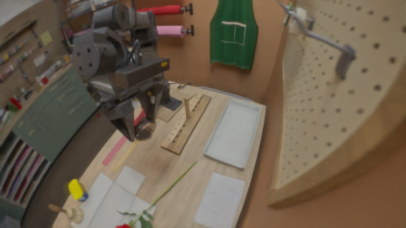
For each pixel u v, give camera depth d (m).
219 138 0.617
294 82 0.294
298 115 0.225
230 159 0.549
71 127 1.551
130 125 0.262
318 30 0.172
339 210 0.074
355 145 0.066
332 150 0.100
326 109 0.131
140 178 0.501
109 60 0.197
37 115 1.021
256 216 0.299
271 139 0.485
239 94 1.334
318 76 0.168
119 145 0.603
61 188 1.136
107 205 0.415
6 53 0.605
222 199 0.444
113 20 0.212
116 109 0.234
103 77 1.580
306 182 0.122
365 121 0.060
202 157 0.564
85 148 1.559
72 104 1.503
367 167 0.058
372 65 0.056
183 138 0.599
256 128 0.600
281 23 0.743
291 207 0.167
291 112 0.271
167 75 1.539
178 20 1.020
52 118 1.236
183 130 0.626
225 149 0.580
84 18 1.311
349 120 0.084
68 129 1.506
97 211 0.392
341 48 0.091
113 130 1.763
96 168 0.519
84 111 1.724
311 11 0.201
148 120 0.313
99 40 0.172
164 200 0.450
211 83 1.379
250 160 0.545
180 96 0.792
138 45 0.205
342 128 0.093
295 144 0.202
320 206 0.105
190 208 0.432
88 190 0.446
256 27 0.809
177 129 0.630
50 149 1.240
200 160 0.556
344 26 0.093
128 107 0.245
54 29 1.233
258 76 1.114
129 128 0.263
